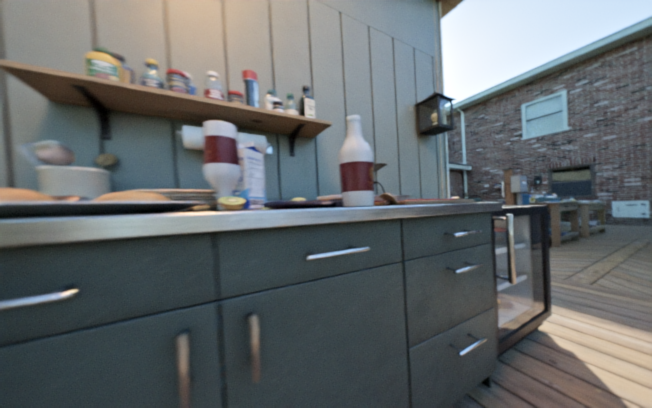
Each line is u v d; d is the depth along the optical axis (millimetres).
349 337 464
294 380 403
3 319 241
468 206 631
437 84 1593
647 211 4948
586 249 2875
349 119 495
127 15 754
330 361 441
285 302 397
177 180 827
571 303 1402
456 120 8641
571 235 3261
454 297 650
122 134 743
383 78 1333
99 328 278
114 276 285
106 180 629
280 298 393
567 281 1778
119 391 286
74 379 266
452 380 640
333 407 443
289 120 860
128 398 290
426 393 583
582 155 5773
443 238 628
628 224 5195
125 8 751
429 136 1541
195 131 741
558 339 1045
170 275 314
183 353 285
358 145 474
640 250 2730
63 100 656
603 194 5499
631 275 1870
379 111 1314
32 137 645
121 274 289
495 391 771
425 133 1465
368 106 1273
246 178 584
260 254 376
